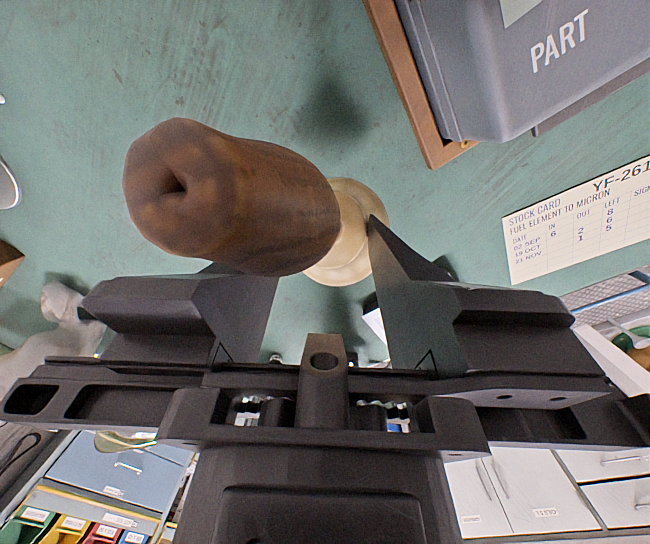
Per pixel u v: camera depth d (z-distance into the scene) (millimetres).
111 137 198
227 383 52
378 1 139
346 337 321
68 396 60
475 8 92
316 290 278
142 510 1343
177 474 1541
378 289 109
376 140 191
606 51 96
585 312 1446
